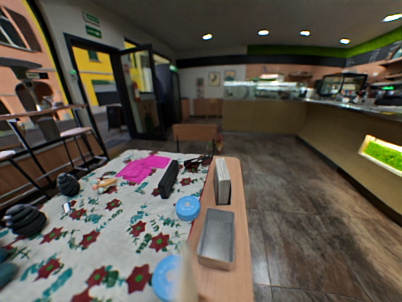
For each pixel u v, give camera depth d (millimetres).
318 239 833
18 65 2103
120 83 2505
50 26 1215
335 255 712
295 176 1569
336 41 2948
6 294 167
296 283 616
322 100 1913
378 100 1346
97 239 262
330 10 1811
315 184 1401
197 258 215
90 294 170
